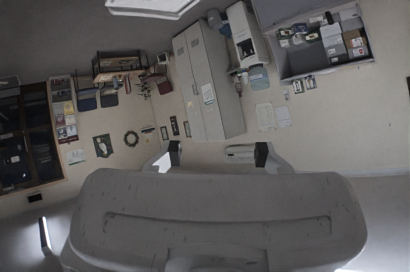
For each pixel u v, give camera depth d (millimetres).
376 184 1810
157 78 4572
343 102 2258
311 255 84
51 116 3747
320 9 1764
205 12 2872
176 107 4732
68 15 1906
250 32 2641
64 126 3839
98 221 112
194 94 3360
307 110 2644
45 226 2261
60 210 3165
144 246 101
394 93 1752
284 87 2832
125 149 4876
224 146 3890
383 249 937
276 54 2437
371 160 2072
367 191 1763
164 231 112
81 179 4061
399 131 1764
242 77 3320
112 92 4548
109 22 2433
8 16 1367
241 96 3248
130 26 2743
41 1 1449
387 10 1572
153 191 133
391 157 1867
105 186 135
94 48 3089
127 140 4915
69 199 3775
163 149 180
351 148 2262
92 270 96
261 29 2320
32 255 1601
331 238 98
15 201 2958
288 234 108
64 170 3815
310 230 108
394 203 1345
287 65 2613
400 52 1596
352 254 81
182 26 3220
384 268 783
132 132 5024
